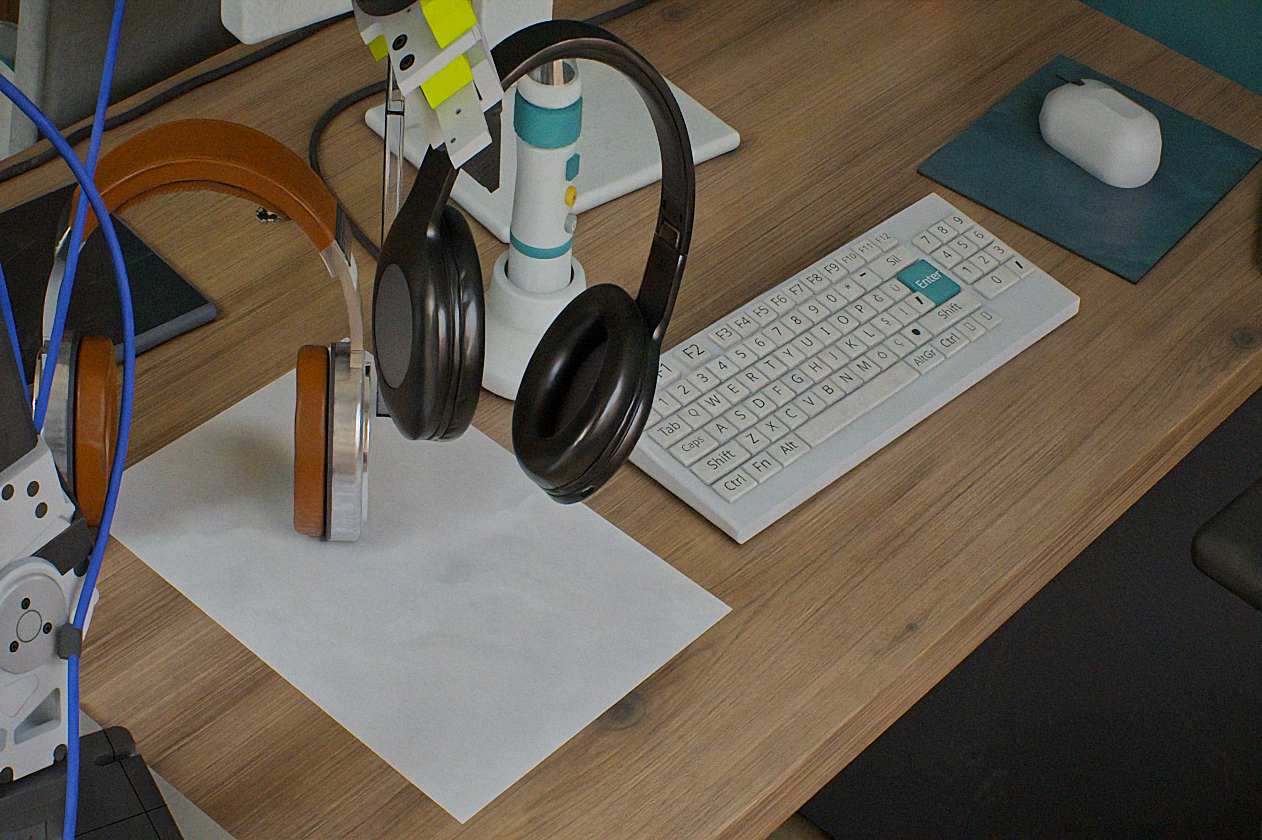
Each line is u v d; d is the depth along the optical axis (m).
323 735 1.524
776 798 1.534
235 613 1.595
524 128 1.741
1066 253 1.989
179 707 1.529
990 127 2.114
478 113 1.275
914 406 1.799
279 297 1.851
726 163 2.041
